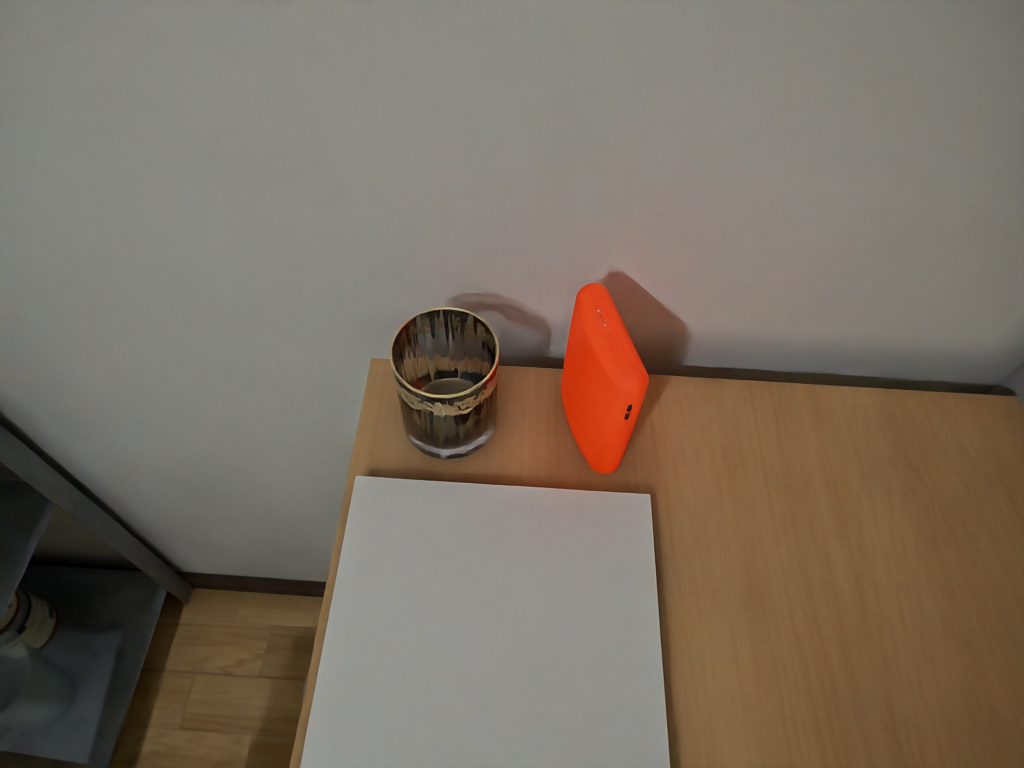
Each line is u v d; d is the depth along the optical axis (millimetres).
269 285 594
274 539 1135
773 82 408
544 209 503
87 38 412
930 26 375
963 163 447
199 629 1319
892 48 387
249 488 964
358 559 493
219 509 1039
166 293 611
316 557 1198
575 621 470
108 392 765
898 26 376
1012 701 460
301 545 1151
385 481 528
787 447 569
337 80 425
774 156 451
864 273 536
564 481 548
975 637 484
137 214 532
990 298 551
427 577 486
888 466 560
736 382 606
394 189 496
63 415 817
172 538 1164
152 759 1193
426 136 456
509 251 541
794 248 519
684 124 436
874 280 542
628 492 544
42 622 1177
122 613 1237
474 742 427
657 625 469
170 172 495
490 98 429
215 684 1263
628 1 374
